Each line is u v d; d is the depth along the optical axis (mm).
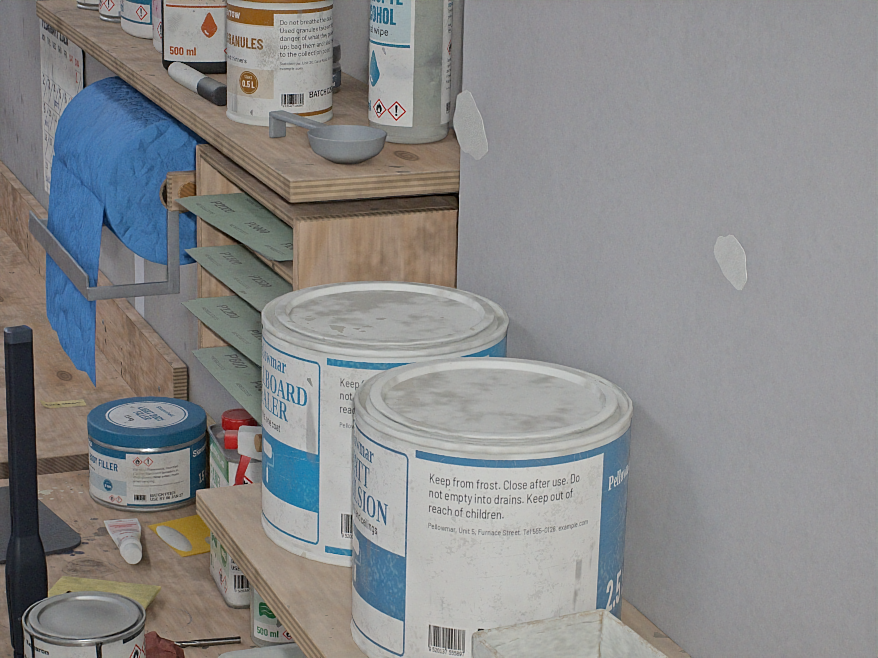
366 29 1967
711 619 1267
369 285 1503
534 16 1428
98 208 2198
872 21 1056
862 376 1092
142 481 2462
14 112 3620
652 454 1321
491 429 1230
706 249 1234
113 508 2480
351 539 1401
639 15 1287
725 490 1237
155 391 2767
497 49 1490
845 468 1114
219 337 1975
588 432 1230
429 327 1420
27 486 1995
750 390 1200
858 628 1116
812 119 1115
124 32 2220
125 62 2051
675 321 1277
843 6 1079
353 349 1364
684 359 1271
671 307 1280
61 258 2277
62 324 2338
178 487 2480
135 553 2314
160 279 2774
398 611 1248
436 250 1718
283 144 1712
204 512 1516
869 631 1106
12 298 3298
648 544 1337
